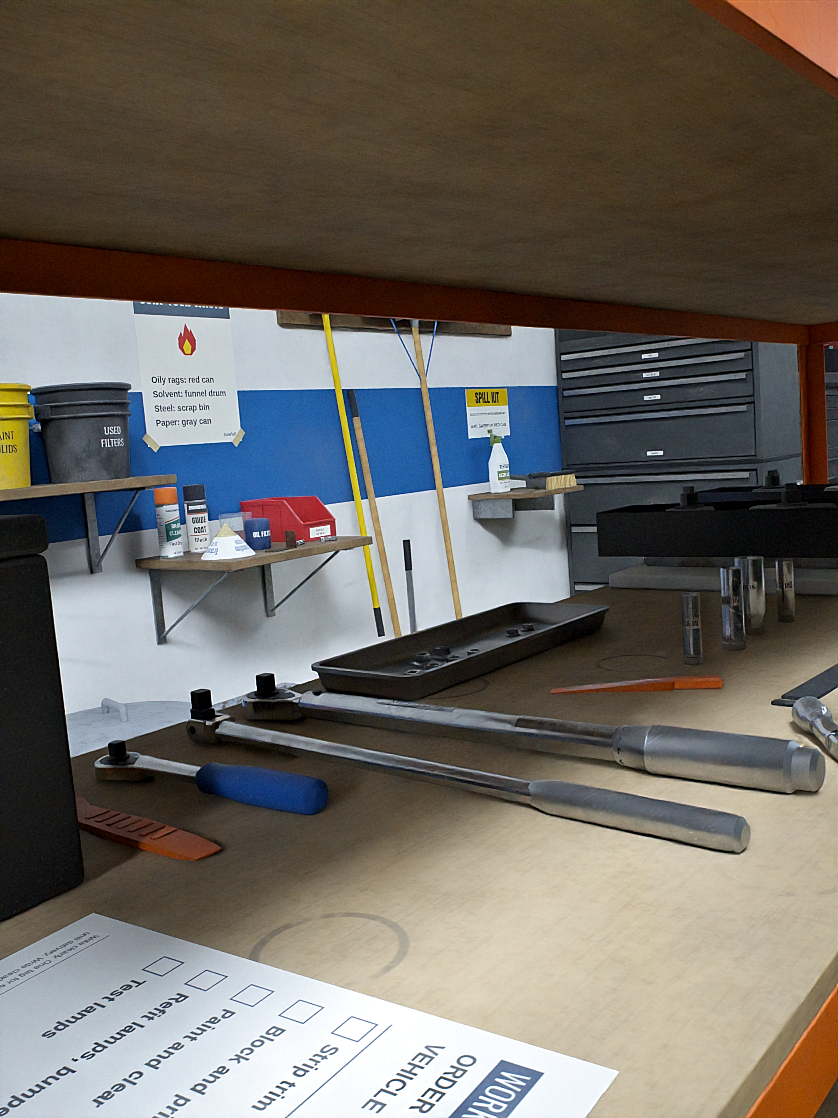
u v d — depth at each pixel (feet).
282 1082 1.182
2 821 1.655
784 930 1.446
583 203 2.516
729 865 1.668
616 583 4.569
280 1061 1.223
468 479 13.880
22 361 8.858
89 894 1.747
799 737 2.293
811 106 1.856
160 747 2.606
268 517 10.435
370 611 12.381
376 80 1.551
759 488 5.607
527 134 1.894
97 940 1.570
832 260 3.817
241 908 1.648
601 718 2.562
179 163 1.908
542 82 1.617
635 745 2.107
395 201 2.343
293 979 1.410
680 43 1.495
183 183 2.049
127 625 9.718
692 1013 1.261
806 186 2.518
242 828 2.000
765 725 2.401
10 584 1.665
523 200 2.433
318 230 2.592
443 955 1.449
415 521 13.019
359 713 2.568
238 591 10.772
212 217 2.361
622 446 14.864
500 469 13.718
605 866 1.700
